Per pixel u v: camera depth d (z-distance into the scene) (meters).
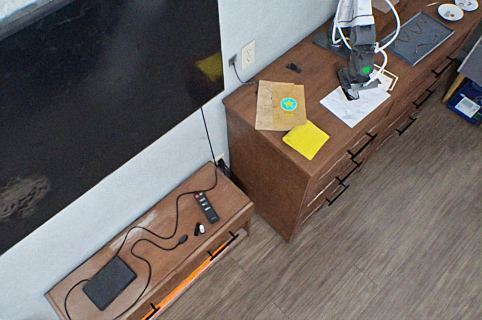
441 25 1.738
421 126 2.508
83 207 1.361
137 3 0.819
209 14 1.004
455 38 1.708
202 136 1.646
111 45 0.842
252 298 1.995
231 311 1.966
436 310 1.957
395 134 2.480
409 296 1.991
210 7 0.989
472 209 2.222
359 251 2.109
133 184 1.500
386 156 2.401
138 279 1.561
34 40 0.709
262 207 2.081
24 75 0.741
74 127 0.922
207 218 1.676
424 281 2.027
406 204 2.242
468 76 2.290
